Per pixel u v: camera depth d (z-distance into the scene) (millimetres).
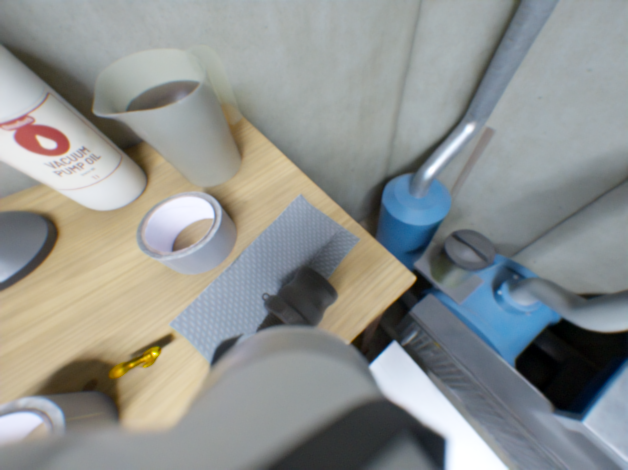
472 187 868
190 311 306
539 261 857
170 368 292
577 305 530
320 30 556
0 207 424
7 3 337
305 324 115
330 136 777
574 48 535
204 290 315
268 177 415
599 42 513
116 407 281
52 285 355
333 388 68
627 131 550
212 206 333
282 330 105
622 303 453
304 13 517
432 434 78
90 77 399
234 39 469
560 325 966
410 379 372
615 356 891
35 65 370
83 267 363
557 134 622
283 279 324
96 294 343
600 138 579
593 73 536
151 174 438
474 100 623
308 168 808
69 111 330
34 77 308
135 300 333
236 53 483
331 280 321
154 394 282
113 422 271
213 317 310
